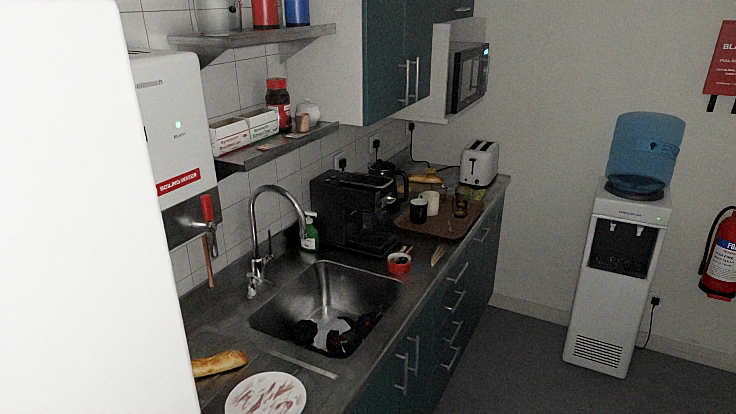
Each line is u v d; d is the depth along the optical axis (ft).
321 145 6.629
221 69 4.740
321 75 5.466
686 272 8.181
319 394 4.103
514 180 8.955
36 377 1.361
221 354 4.365
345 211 6.124
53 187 1.302
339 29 5.155
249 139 4.776
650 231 7.416
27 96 1.205
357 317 6.100
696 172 7.572
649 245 7.498
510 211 9.217
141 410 1.723
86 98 1.336
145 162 1.541
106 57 1.364
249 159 4.296
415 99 6.248
